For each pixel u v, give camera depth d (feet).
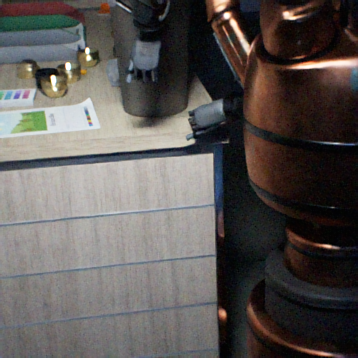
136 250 6.295
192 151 6.036
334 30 4.727
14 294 6.283
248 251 10.078
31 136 5.918
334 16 5.170
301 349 5.369
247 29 5.339
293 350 5.398
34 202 6.005
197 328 6.668
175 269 6.416
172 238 6.302
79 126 6.101
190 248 6.361
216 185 6.170
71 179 5.977
